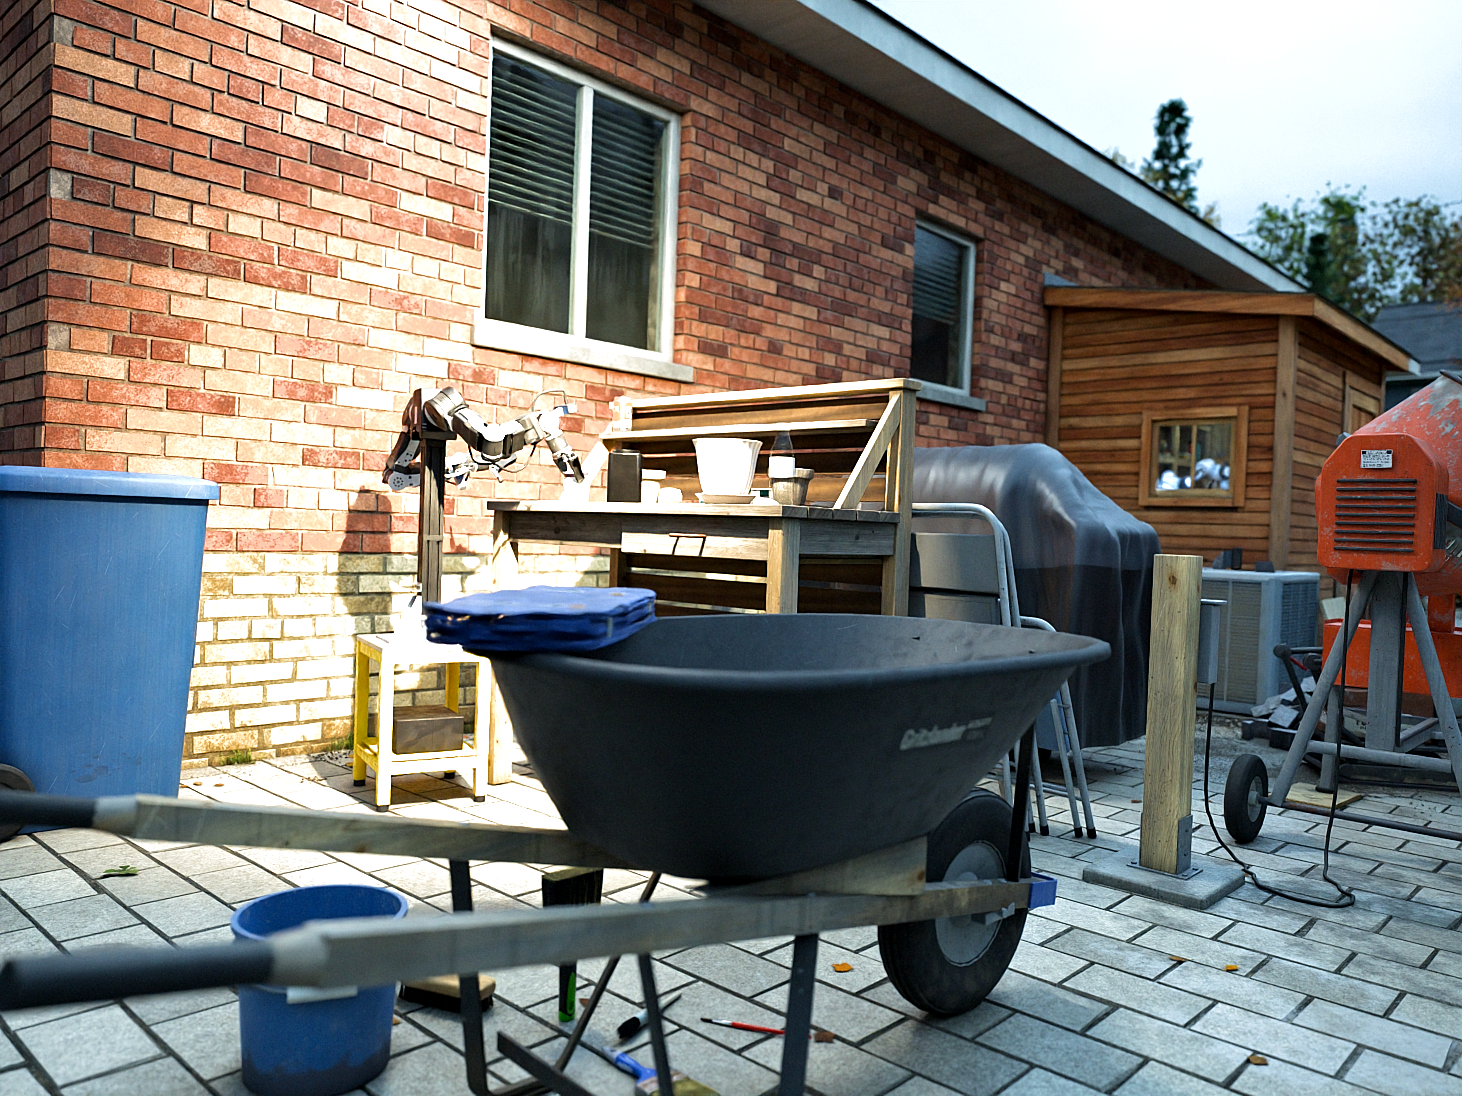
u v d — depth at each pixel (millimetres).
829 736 1253
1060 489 3721
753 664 1940
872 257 6167
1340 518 2814
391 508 4020
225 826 1279
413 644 3174
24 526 2687
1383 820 2872
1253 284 10059
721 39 5193
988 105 6252
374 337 3943
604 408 4754
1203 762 4211
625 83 4790
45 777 2772
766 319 5512
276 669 3729
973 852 1922
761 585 3385
